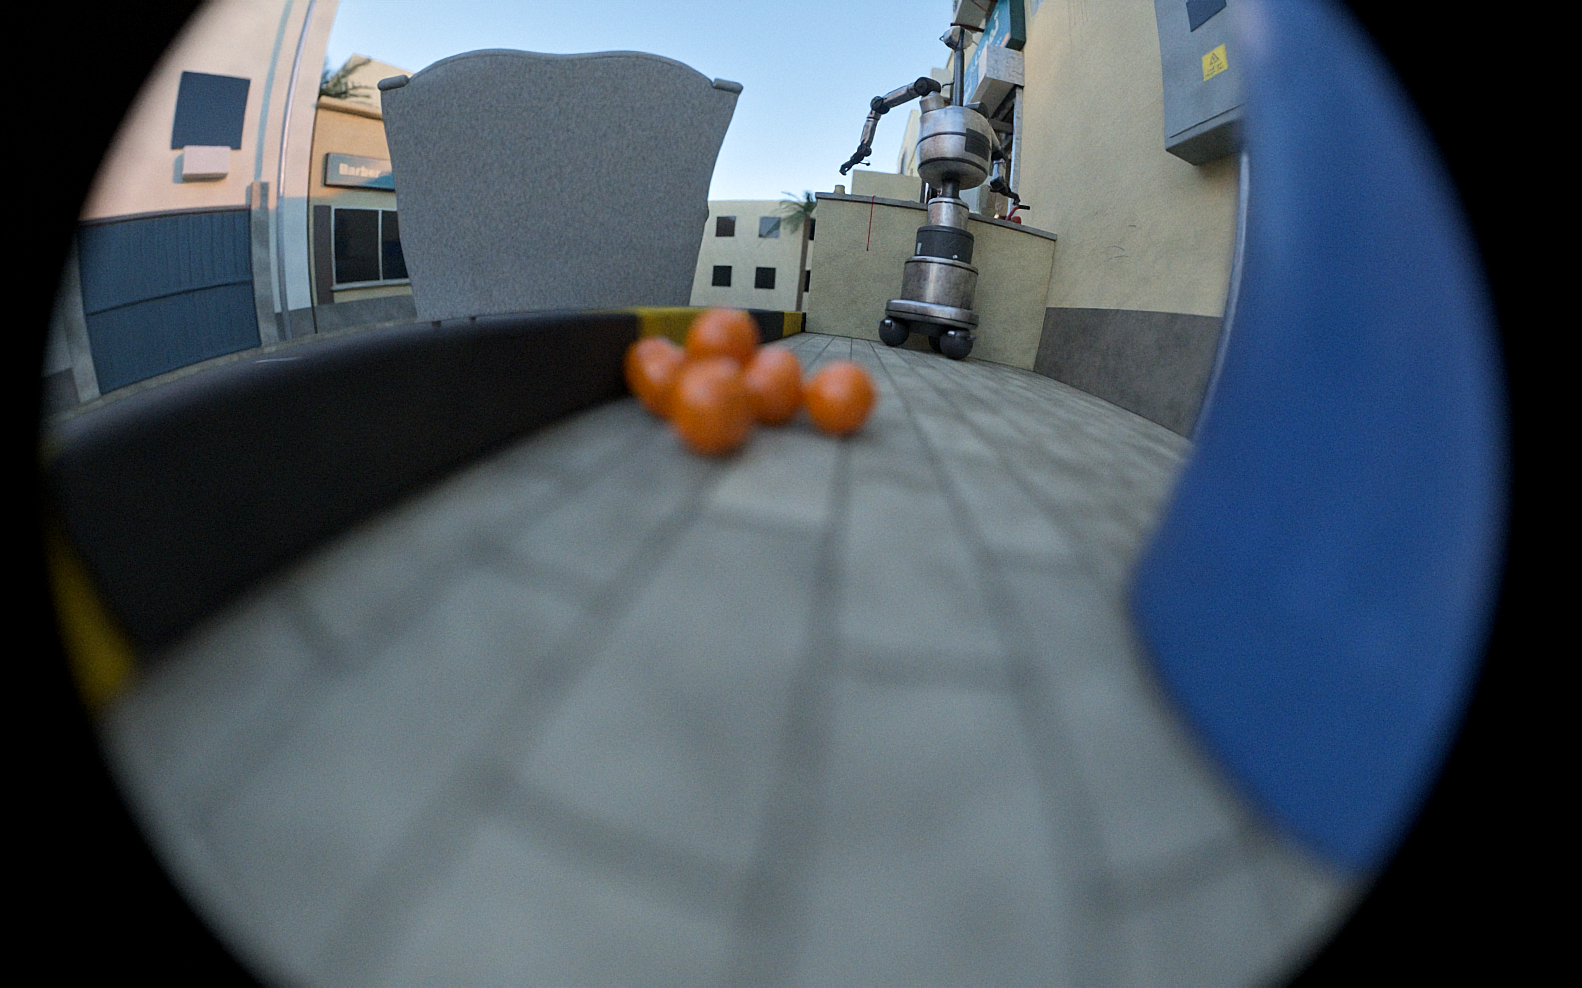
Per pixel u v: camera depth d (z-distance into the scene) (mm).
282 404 108
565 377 376
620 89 871
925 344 2151
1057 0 960
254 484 94
